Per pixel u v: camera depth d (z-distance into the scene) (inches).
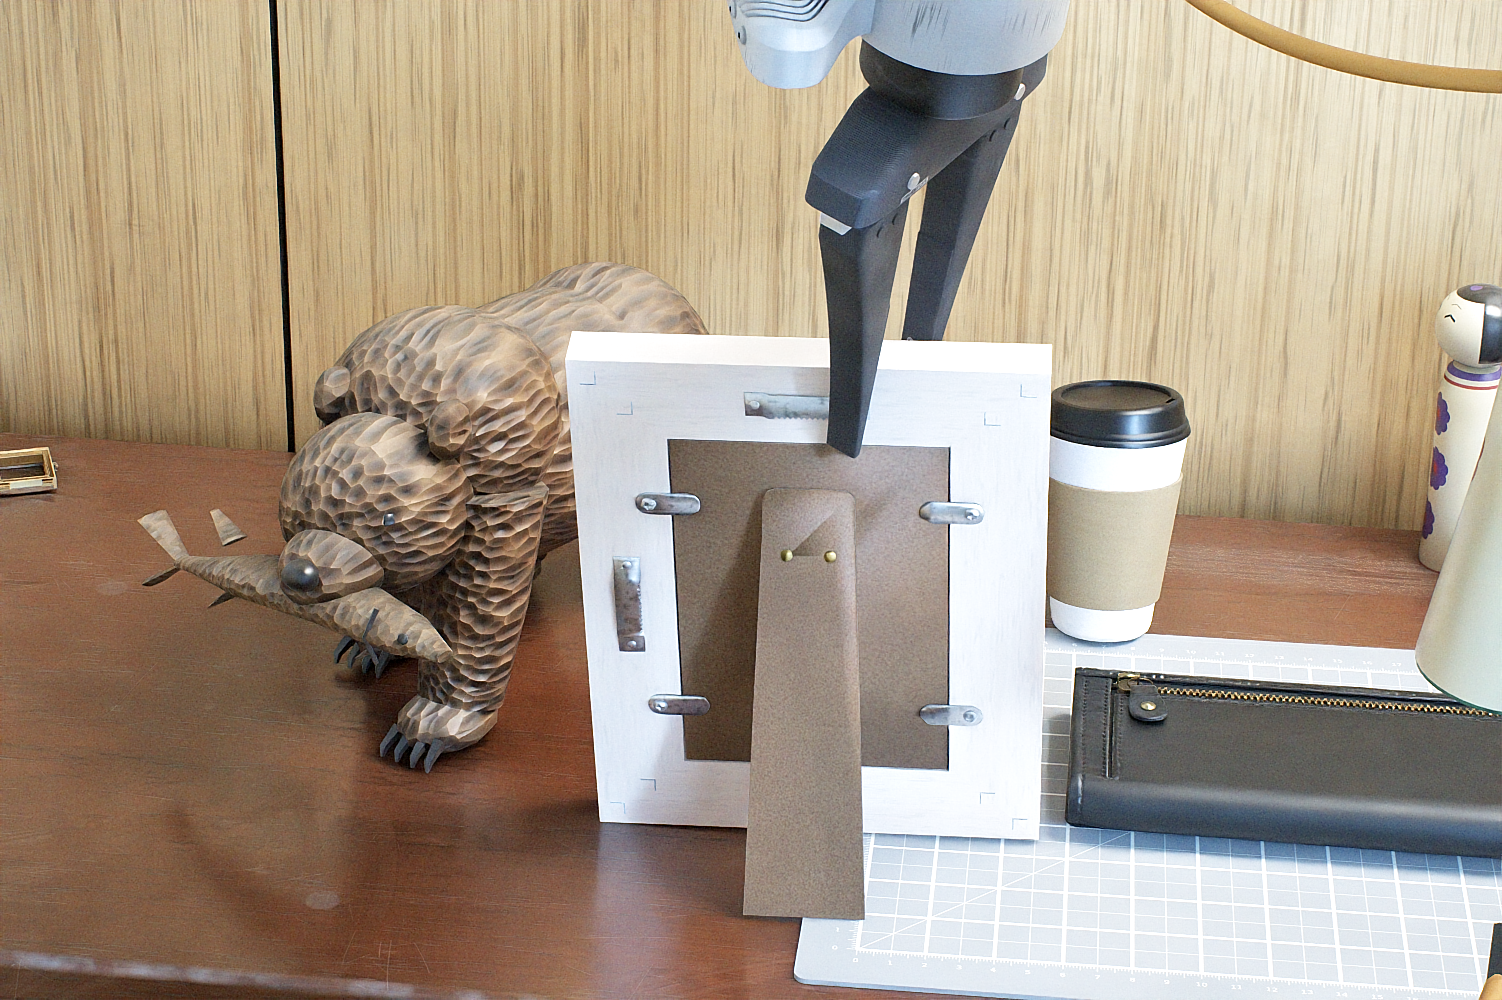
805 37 41.68
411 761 54.63
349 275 65.43
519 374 54.49
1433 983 49.42
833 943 50.11
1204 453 64.65
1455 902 51.49
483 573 54.25
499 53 63.21
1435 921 50.98
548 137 63.76
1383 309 63.02
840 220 43.75
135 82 64.38
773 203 63.72
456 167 64.24
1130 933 50.51
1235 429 64.37
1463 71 33.04
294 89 64.03
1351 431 64.08
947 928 50.55
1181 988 49.18
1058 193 62.92
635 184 63.92
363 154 64.38
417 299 65.45
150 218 65.48
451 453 53.21
